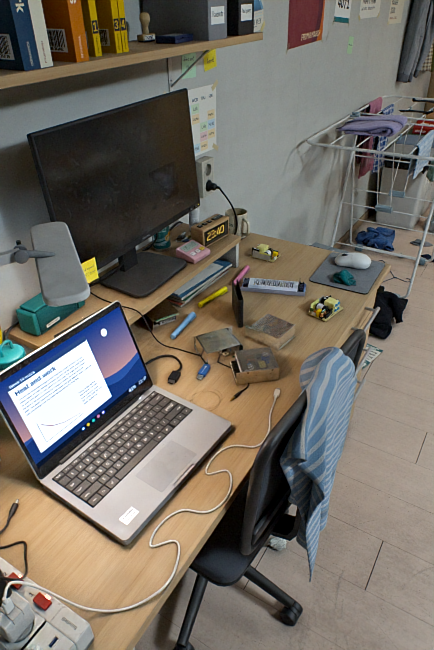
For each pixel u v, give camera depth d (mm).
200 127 1583
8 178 1046
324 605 1422
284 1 1810
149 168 1219
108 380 1001
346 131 2302
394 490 1739
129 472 902
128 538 794
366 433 1961
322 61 2251
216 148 1698
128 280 1288
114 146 1099
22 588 704
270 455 771
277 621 1388
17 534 822
